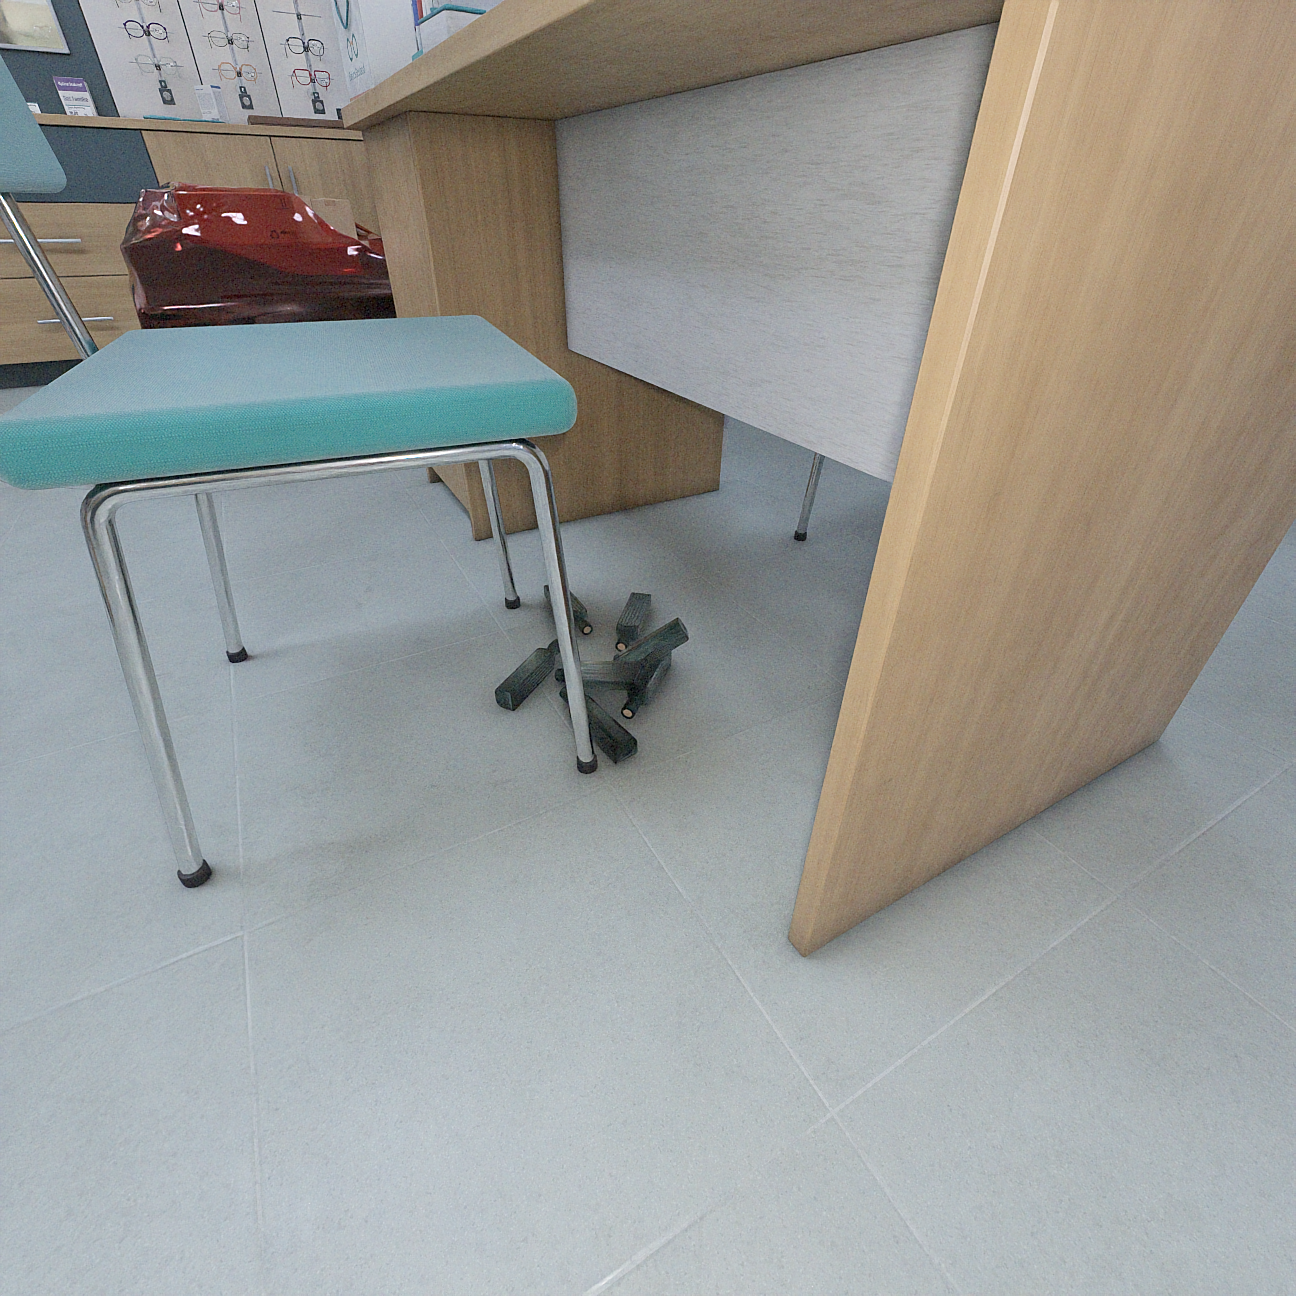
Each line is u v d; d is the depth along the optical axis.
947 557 0.395
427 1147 0.491
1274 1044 0.558
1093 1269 0.438
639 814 0.760
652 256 0.927
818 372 0.711
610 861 0.706
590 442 1.386
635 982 0.596
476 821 0.749
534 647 1.044
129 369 0.575
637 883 0.683
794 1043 0.554
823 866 0.542
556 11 0.479
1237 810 0.775
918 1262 0.440
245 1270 0.433
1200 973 0.609
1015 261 0.300
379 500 1.548
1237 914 0.660
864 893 0.611
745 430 2.060
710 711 0.916
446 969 0.605
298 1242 0.445
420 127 0.984
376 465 0.547
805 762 0.834
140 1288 0.426
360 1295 0.424
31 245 0.654
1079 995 0.591
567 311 1.218
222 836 0.728
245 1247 0.443
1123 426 0.421
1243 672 1.007
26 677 0.965
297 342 0.692
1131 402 0.411
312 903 0.660
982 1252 0.445
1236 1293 0.429
